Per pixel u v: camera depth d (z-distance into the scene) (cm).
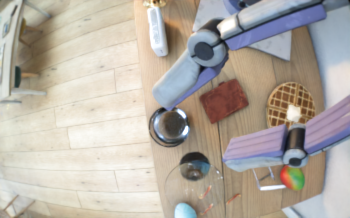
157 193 129.3
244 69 46.2
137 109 129.2
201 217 48.2
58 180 138.7
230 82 45.4
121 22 129.2
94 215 135.7
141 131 129.2
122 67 129.7
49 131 138.1
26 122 141.6
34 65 139.3
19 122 143.1
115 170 132.1
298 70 44.4
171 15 47.8
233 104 45.6
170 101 7.8
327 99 43.4
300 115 43.6
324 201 43.1
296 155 5.9
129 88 129.5
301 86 43.1
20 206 149.1
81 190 136.1
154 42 40.1
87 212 136.4
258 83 45.9
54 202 140.6
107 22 130.4
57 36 135.9
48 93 137.4
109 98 131.1
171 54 48.1
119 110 130.5
